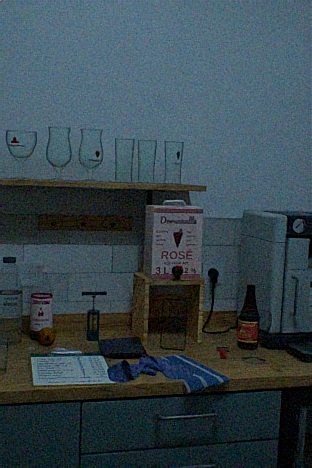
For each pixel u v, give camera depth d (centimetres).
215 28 233.1
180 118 233.6
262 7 236.9
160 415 180.7
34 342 214.3
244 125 240.5
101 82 224.5
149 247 215.8
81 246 228.9
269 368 196.1
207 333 235.3
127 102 227.7
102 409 175.9
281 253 212.6
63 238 226.9
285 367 197.8
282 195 248.1
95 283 231.9
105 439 177.2
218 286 245.0
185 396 182.3
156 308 229.8
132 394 177.3
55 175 224.1
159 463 182.4
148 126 230.8
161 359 192.7
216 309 245.8
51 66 219.3
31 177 221.9
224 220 242.4
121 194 231.1
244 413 187.7
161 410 180.6
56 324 229.0
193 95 233.9
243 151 241.6
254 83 239.6
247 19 235.9
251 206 245.2
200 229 216.3
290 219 212.0
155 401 179.8
